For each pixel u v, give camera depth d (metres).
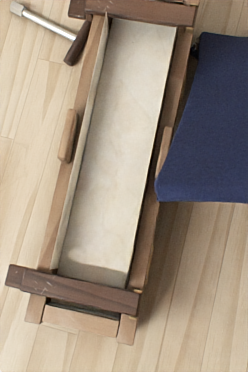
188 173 0.325
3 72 0.516
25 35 0.522
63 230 0.402
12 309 0.473
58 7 0.524
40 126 0.503
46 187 0.491
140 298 0.385
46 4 0.526
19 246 0.483
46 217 0.486
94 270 0.405
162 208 0.479
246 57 0.437
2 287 0.477
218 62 0.440
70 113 0.393
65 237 0.411
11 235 0.485
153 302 0.464
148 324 0.461
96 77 0.421
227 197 0.311
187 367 0.452
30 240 0.483
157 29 0.438
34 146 0.500
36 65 0.515
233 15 0.509
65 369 0.460
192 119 0.375
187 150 0.344
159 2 0.419
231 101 0.385
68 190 0.390
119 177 0.417
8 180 0.495
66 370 0.459
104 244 0.408
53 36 0.519
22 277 0.401
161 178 0.325
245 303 0.458
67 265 0.408
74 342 0.463
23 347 0.466
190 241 0.472
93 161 0.421
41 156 0.497
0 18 0.527
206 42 0.474
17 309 0.472
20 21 0.525
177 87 0.413
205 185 0.315
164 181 0.322
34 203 0.489
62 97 0.507
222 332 0.455
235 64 0.431
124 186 0.415
